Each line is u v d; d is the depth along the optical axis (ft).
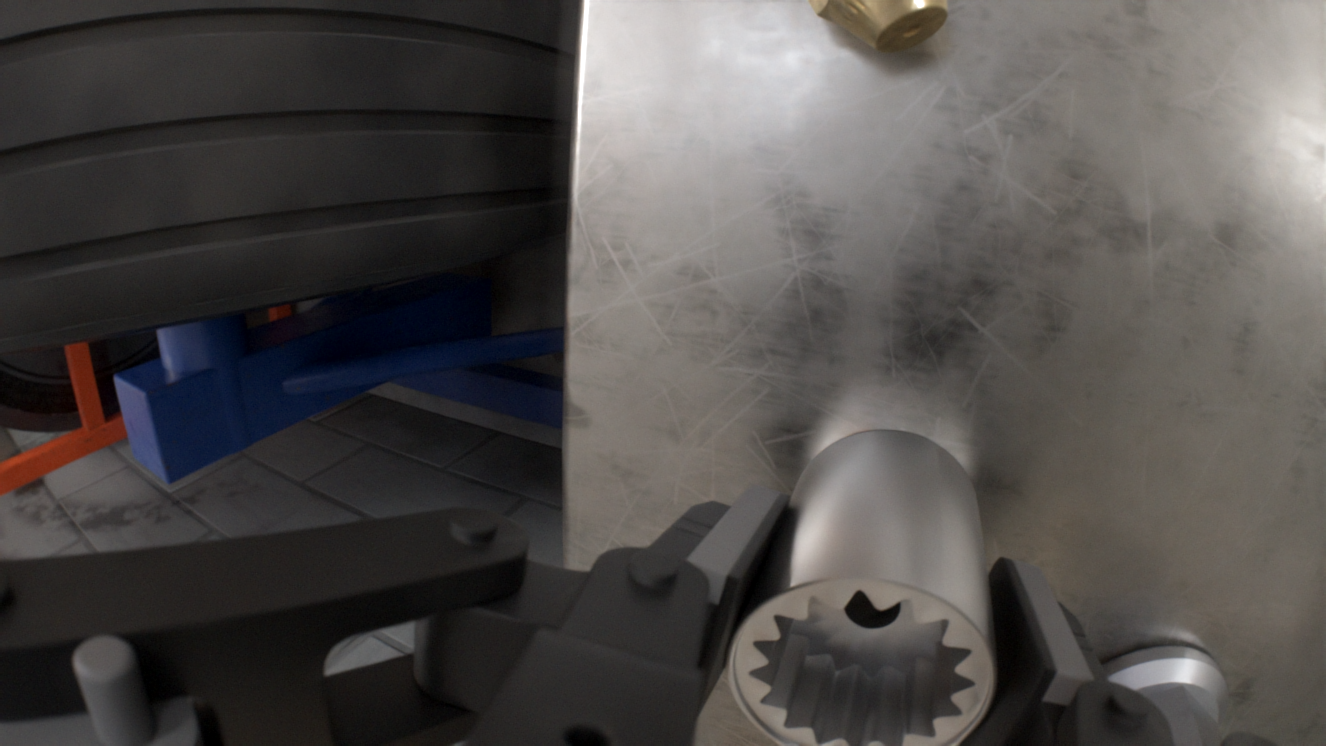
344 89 0.887
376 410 4.540
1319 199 0.193
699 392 0.379
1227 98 0.205
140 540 2.612
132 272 0.723
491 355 2.971
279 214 0.884
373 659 2.242
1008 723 0.186
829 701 0.277
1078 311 0.277
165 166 0.710
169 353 1.939
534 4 1.197
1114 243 0.259
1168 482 0.277
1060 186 0.263
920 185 0.293
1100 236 0.261
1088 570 0.312
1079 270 0.271
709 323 0.363
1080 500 0.304
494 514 0.217
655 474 0.411
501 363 4.190
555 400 3.820
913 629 0.273
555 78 1.360
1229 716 0.286
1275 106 0.192
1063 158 0.257
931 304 0.309
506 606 0.189
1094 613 0.317
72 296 0.666
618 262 0.373
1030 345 0.294
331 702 0.176
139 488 3.061
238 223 0.839
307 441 3.948
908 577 0.210
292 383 2.412
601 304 0.386
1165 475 0.277
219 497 3.149
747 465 0.382
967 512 0.278
